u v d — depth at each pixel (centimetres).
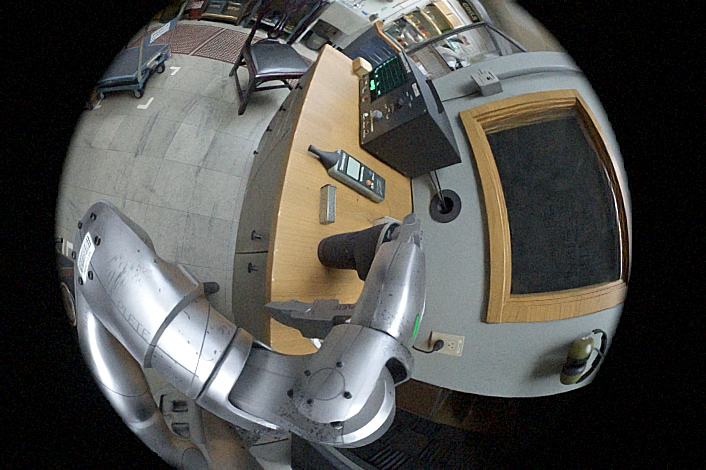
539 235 127.9
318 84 38.8
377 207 47.8
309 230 33.7
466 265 45.1
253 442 20.0
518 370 22.1
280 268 29.1
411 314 9.7
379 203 48.6
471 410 80.7
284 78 88.3
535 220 133.9
